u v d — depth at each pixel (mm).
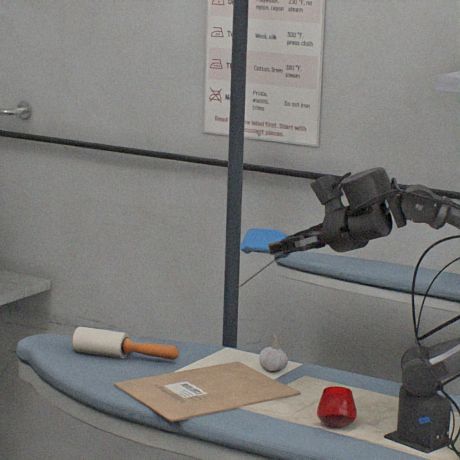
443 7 2740
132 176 3218
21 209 3416
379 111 2853
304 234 2275
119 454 3386
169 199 3173
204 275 3158
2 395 3560
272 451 2257
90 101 3245
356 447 2243
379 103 2850
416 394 2224
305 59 2919
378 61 2835
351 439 2277
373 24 2826
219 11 3010
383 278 2652
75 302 3376
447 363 2209
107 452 3405
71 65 3256
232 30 2740
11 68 3355
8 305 3495
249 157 3040
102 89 3220
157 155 3124
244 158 3047
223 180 3086
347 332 2985
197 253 3158
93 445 3425
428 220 2179
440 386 2217
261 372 2605
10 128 3390
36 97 3329
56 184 3343
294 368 2637
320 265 2734
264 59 2971
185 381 2526
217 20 3017
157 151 3129
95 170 3273
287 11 2922
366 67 2852
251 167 2997
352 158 2905
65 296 3390
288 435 2286
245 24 2728
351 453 2216
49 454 3509
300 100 2942
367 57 2846
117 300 3306
